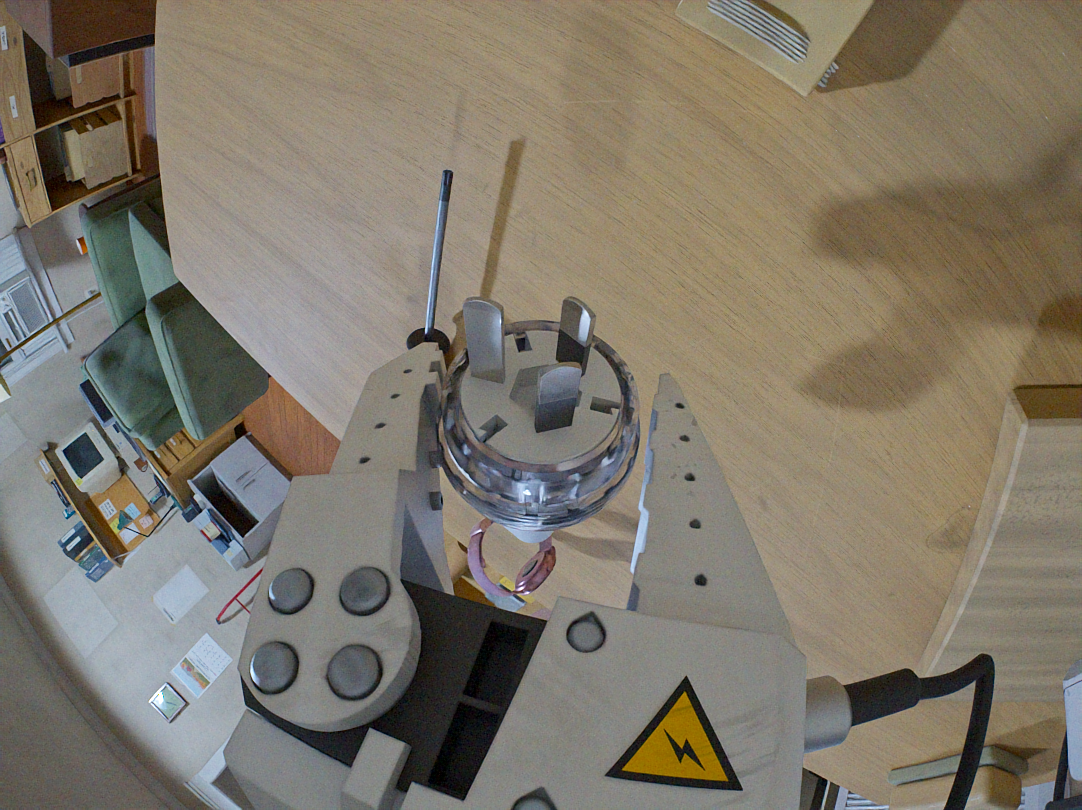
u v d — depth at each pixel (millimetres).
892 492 136
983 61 58
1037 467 86
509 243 157
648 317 148
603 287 150
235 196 219
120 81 1382
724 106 99
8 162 1086
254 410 2775
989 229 80
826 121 89
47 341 2166
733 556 62
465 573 1855
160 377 1574
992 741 174
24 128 1058
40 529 2245
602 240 140
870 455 134
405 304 201
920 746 212
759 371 139
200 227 259
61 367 2365
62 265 1973
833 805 1577
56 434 2578
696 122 105
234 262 259
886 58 72
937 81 68
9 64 791
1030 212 71
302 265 223
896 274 101
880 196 92
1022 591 105
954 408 109
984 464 111
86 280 2229
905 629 165
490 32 113
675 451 80
